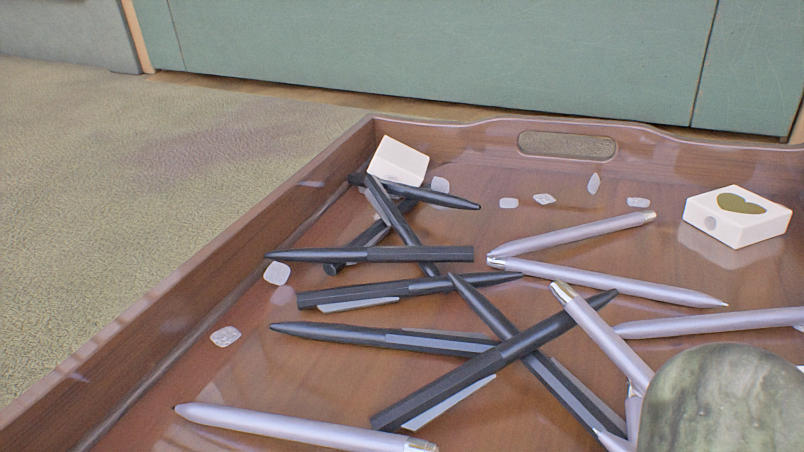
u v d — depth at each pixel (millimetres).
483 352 261
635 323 291
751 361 172
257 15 767
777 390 164
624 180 450
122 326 270
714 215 365
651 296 317
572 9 565
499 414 257
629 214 384
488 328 308
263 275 366
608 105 595
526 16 591
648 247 366
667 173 437
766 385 165
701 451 159
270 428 243
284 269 353
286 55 776
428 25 650
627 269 347
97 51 998
